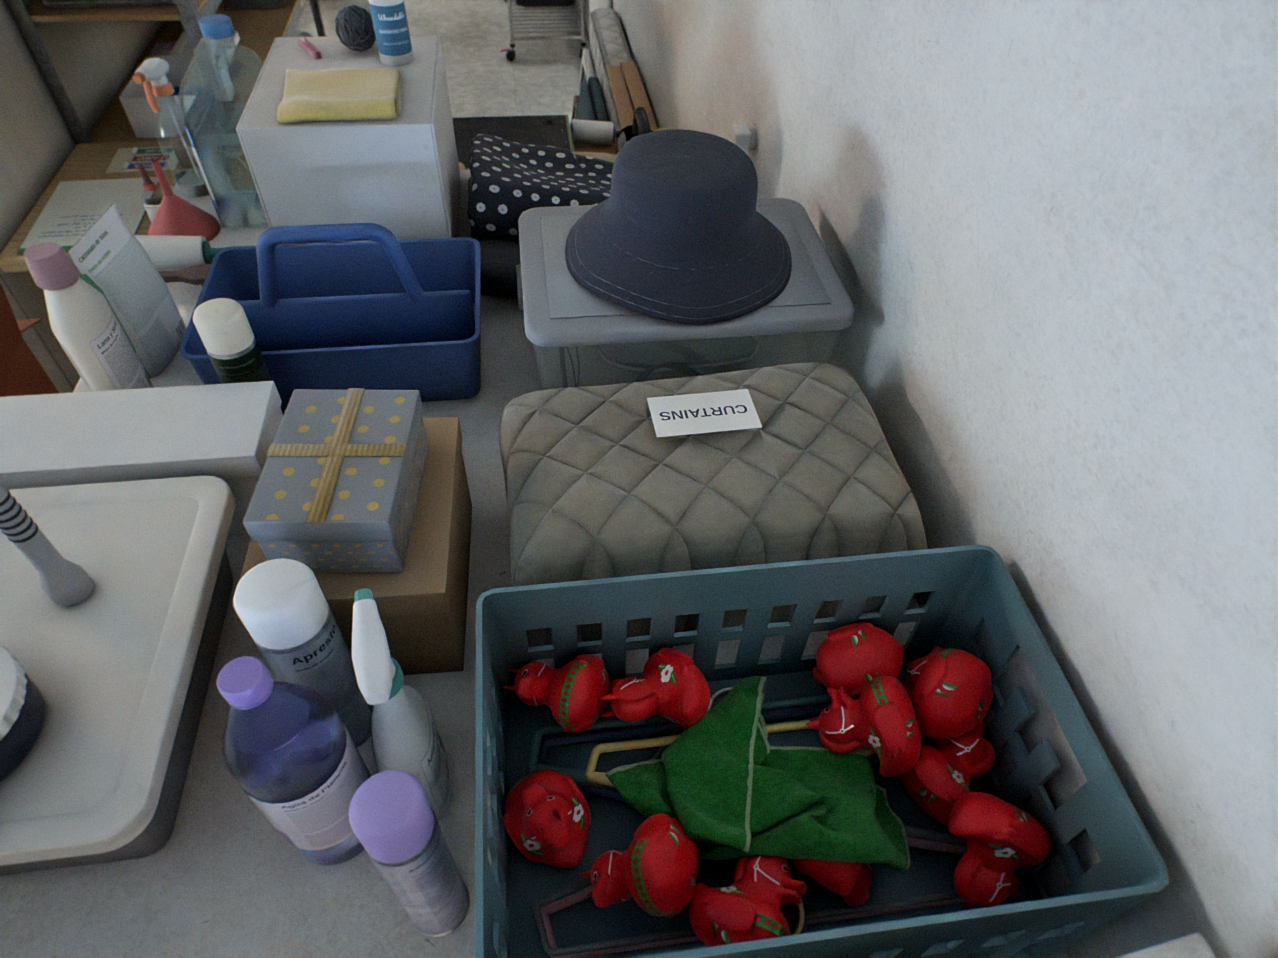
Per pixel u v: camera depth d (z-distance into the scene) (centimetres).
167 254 129.6
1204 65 49.7
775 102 133.4
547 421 86.1
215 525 82.0
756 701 77.6
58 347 188.0
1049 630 69.9
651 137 96.5
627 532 76.1
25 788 64.4
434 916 65.8
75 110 203.0
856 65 100.5
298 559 74.7
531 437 85.1
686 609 75.4
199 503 84.3
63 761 65.9
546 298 97.5
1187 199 51.7
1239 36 47.1
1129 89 55.9
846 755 75.7
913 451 93.2
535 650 77.3
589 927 70.3
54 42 196.2
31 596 76.2
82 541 80.7
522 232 107.2
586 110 279.1
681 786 71.2
